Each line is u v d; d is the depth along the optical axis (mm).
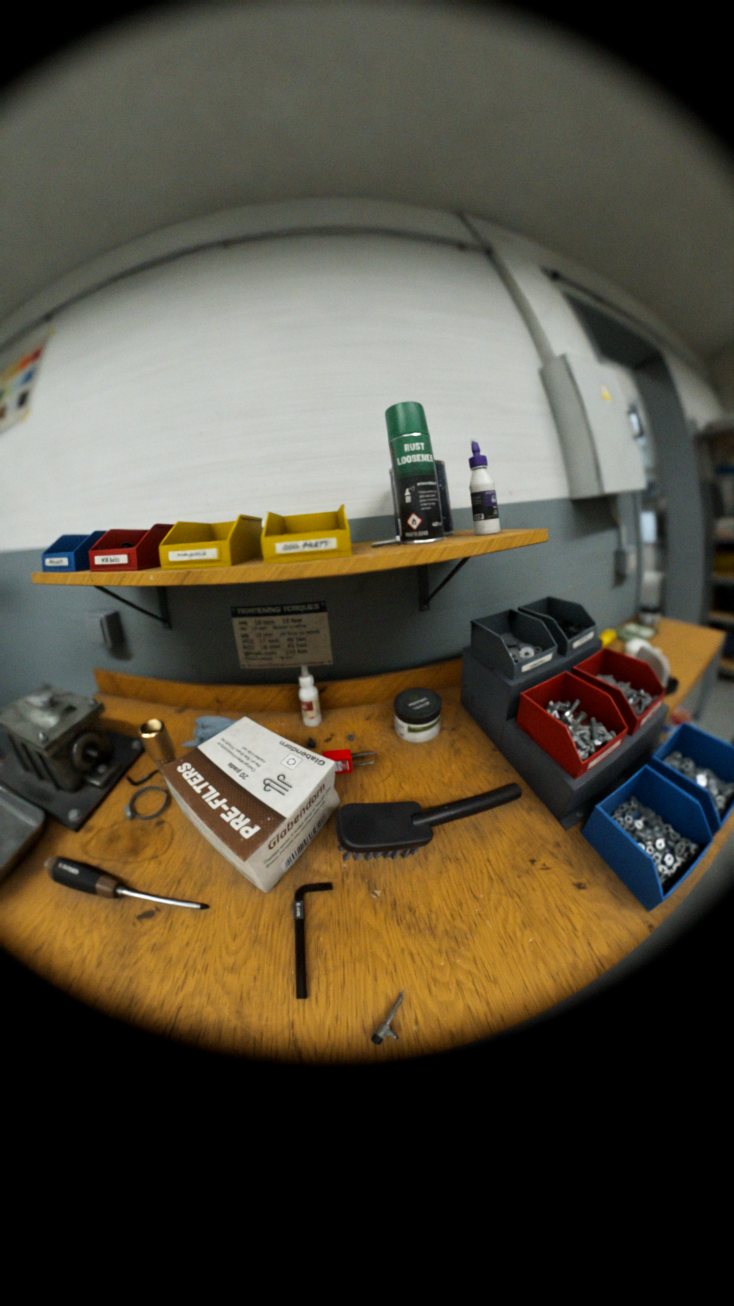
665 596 927
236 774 207
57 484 488
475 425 544
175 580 249
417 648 506
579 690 224
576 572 535
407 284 567
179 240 556
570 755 147
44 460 489
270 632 493
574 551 538
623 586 543
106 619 434
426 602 495
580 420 468
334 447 525
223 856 134
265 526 286
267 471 516
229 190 494
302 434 524
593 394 448
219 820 139
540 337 547
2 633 436
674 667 243
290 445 521
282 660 490
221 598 495
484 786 208
